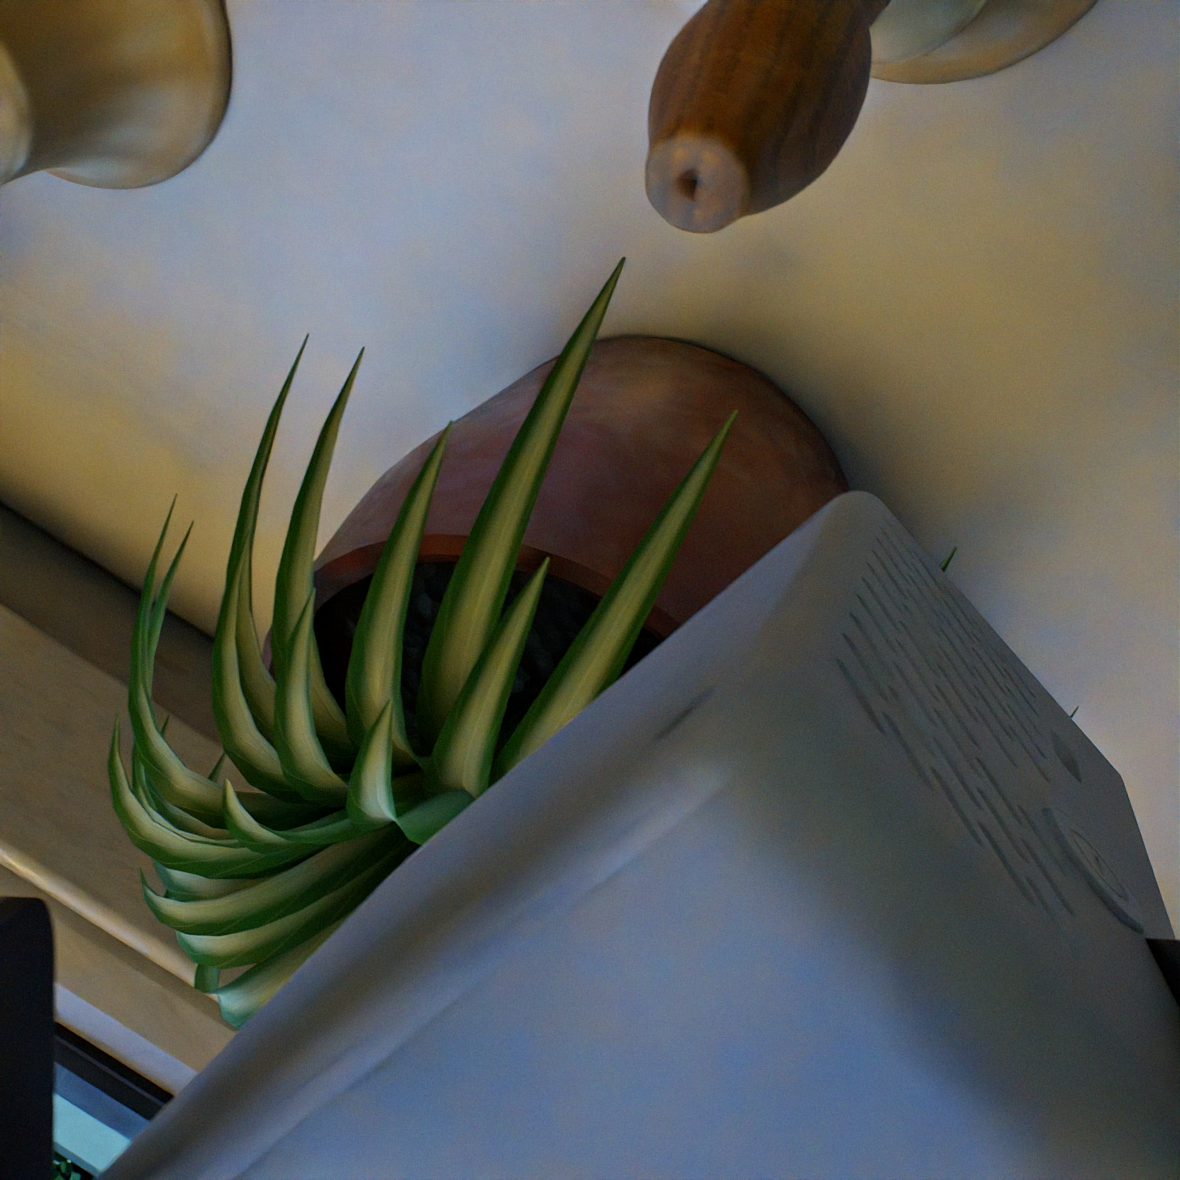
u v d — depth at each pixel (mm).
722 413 353
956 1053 75
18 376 466
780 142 193
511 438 329
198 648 500
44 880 407
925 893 76
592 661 269
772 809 75
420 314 408
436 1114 81
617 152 365
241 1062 101
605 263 382
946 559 310
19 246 439
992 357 363
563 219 379
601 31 351
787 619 91
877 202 352
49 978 105
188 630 503
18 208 432
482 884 84
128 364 449
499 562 279
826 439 388
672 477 322
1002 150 336
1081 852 103
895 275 359
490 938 79
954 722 102
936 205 348
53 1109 107
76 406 465
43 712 436
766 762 76
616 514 310
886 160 346
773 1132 77
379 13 366
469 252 393
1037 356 359
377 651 277
